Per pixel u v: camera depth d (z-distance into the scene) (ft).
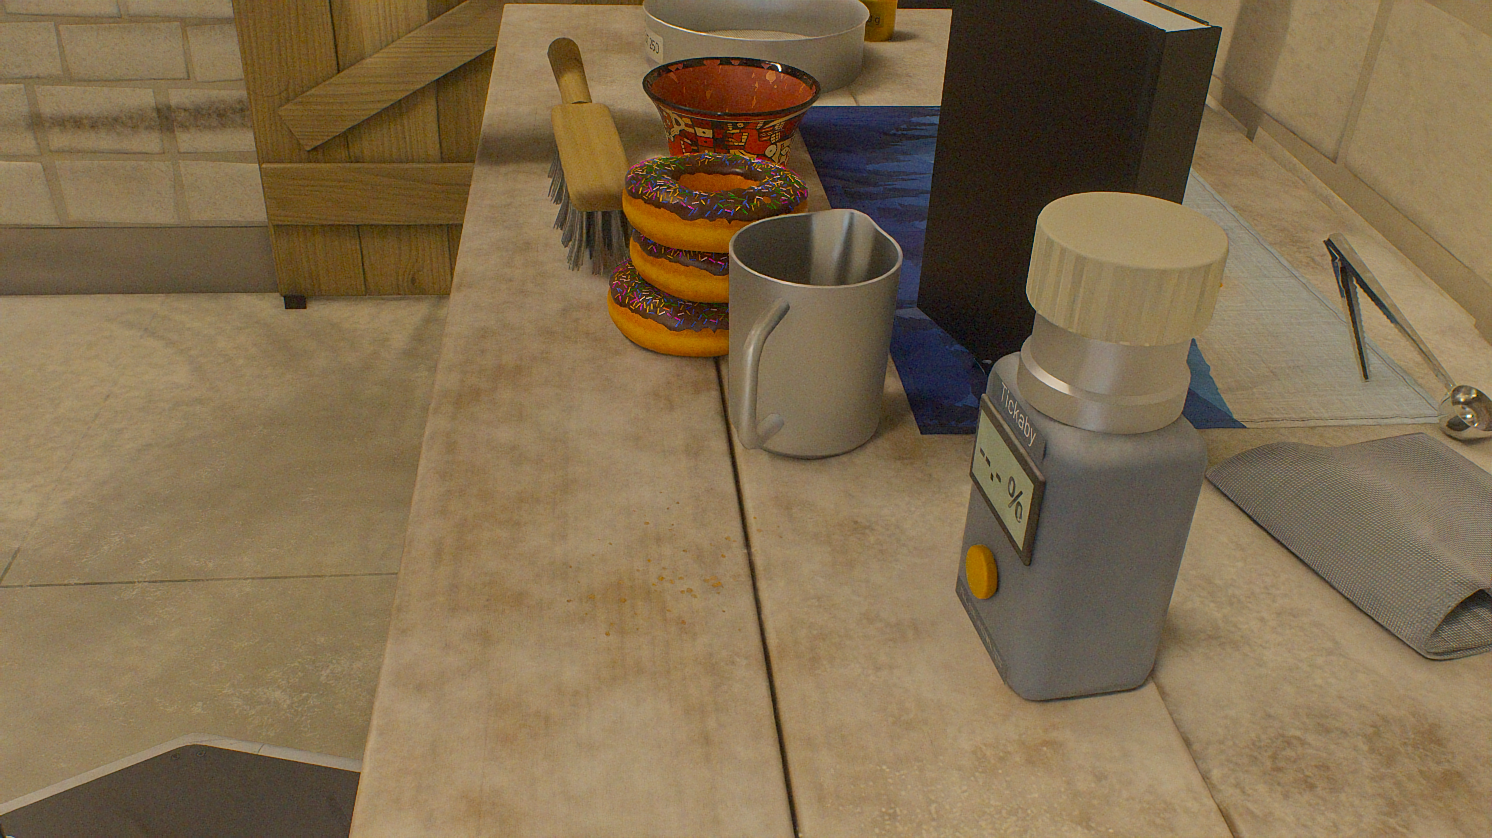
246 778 4.141
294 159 8.123
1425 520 2.033
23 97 7.921
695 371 2.464
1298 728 1.741
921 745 1.688
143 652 5.821
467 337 2.538
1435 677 1.835
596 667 1.785
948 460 2.245
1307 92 3.425
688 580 1.948
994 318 2.455
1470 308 2.821
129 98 7.991
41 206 8.280
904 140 3.528
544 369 2.448
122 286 8.602
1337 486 2.066
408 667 1.770
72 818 3.983
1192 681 1.809
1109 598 1.656
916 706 1.747
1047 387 1.577
